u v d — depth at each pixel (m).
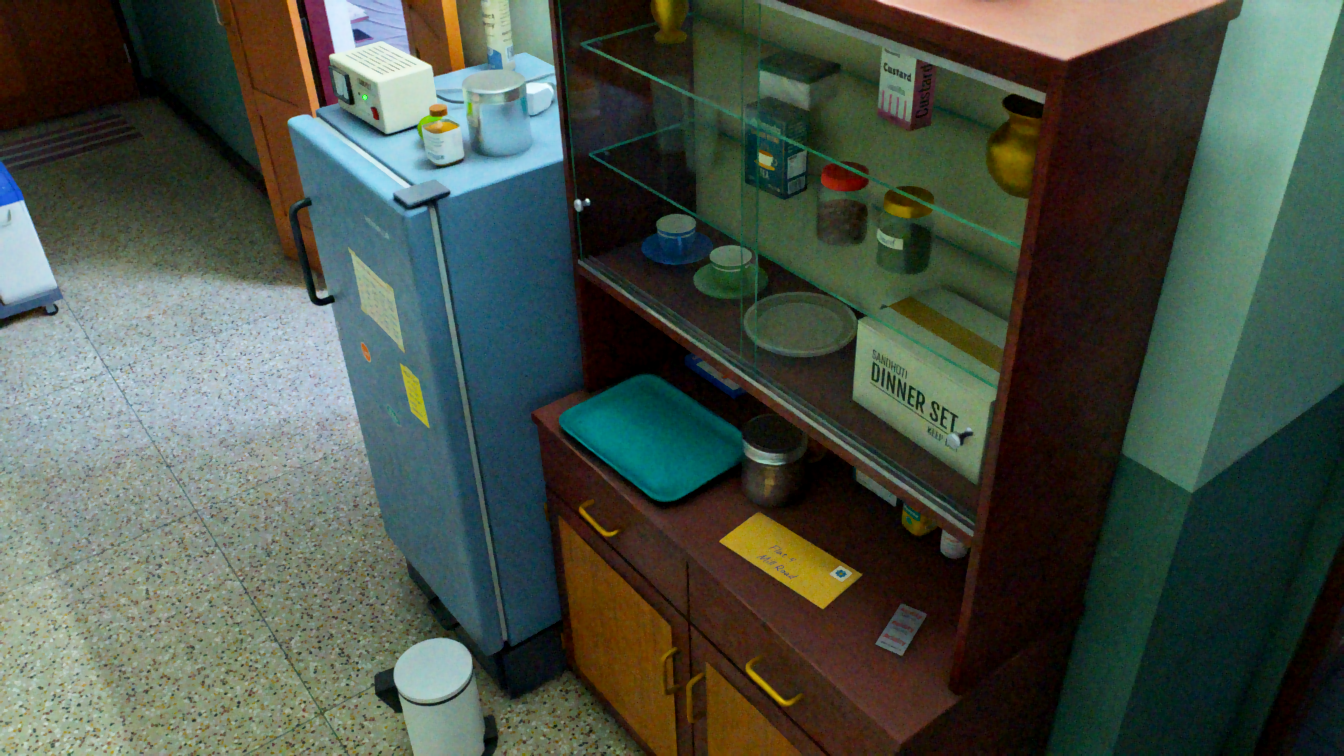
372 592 3.064
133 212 4.971
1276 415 1.667
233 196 5.070
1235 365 1.480
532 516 2.496
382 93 2.166
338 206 2.244
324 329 4.148
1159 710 1.993
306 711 2.748
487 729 2.642
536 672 2.750
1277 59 1.279
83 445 3.630
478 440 2.301
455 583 2.593
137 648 2.928
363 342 2.463
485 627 2.567
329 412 3.733
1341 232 1.497
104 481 3.480
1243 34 1.299
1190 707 2.110
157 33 5.610
